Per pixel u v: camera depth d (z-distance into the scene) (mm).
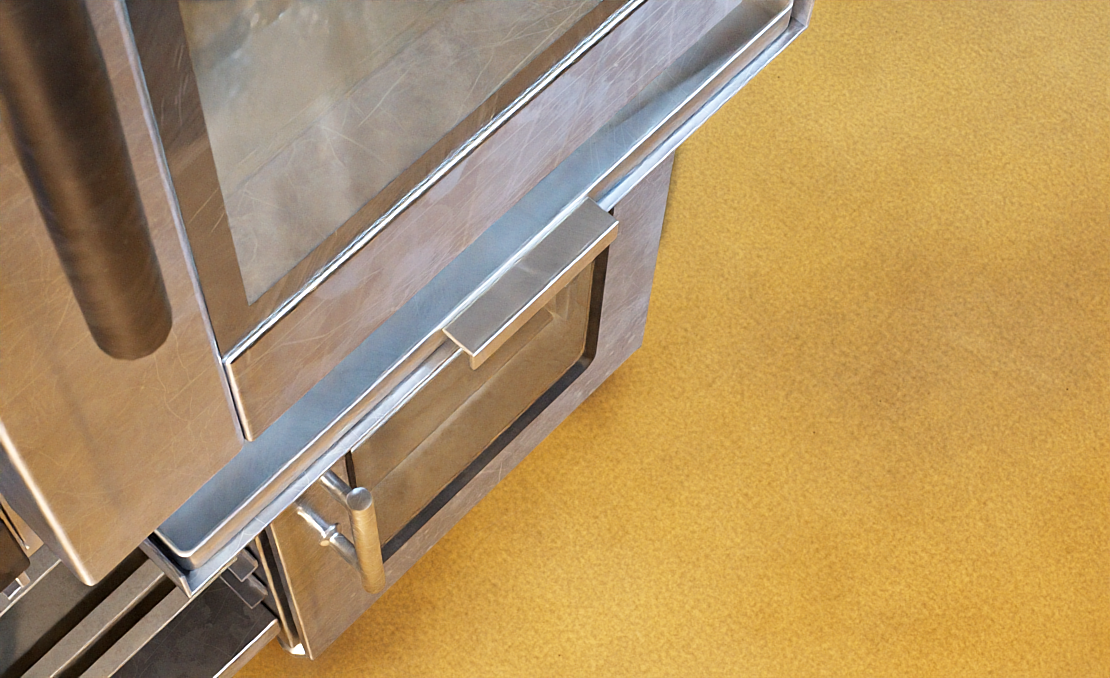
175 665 1446
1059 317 1826
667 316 1815
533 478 1734
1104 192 1896
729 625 1672
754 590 1688
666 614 1676
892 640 1669
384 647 1654
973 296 1834
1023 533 1719
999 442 1762
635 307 1585
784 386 1784
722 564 1699
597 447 1750
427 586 1682
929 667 1657
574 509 1721
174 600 1338
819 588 1691
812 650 1663
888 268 1846
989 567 1703
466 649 1656
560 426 1758
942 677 1653
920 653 1663
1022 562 1706
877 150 1910
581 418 1763
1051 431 1769
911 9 1996
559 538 1707
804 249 1853
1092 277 1849
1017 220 1877
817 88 1943
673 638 1666
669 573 1694
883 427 1766
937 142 1917
